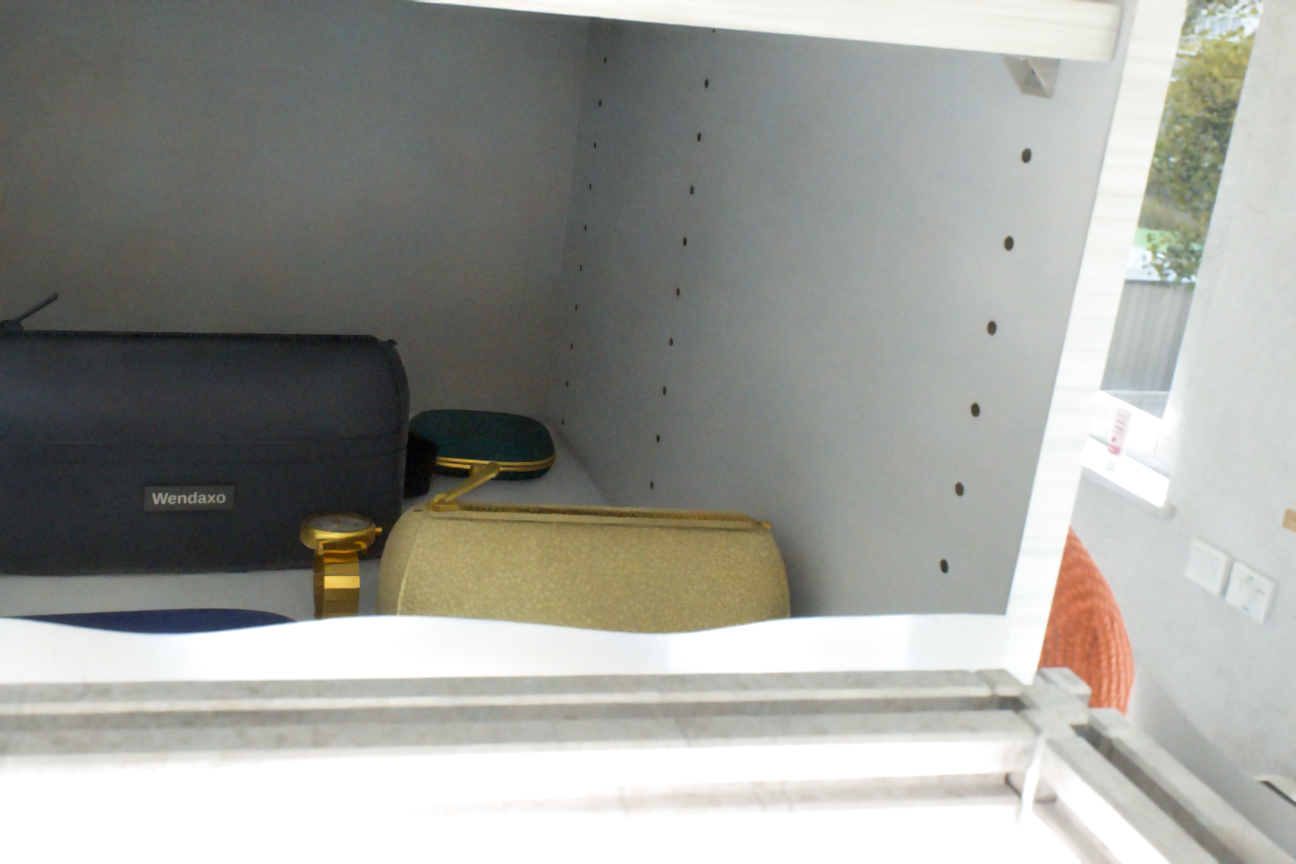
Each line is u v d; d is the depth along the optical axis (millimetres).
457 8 890
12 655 299
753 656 331
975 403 438
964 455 442
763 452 600
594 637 317
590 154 897
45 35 838
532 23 903
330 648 312
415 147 909
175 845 256
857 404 516
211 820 260
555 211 943
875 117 511
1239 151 2122
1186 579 2126
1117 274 391
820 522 542
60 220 871
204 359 656
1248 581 1981
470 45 898
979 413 439
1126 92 375
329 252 916
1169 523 2169
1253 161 2026
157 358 650
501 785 267
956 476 446
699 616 510
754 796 285
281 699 275
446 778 264
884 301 499
